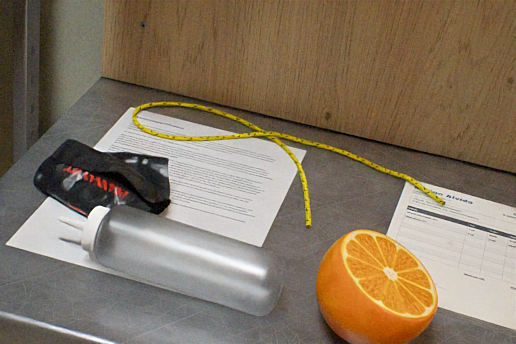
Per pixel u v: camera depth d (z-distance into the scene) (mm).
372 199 972
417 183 987
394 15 1004
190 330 760
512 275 873
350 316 720
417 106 1048
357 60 1039
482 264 882
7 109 1326
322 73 1057
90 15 1222
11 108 1323
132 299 784
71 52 1256
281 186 969
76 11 1224
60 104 1300
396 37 1015
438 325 807
